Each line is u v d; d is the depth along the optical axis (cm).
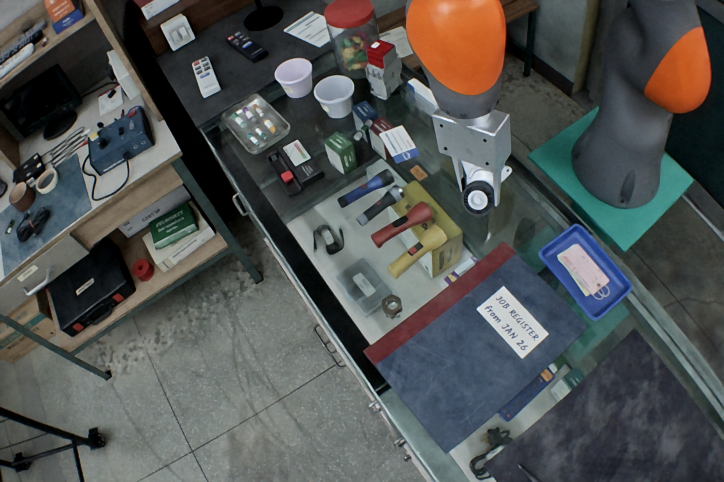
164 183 133.3
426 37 54.8
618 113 84.4
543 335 71.1
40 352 197.2
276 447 160.2
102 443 166.5
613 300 72.8
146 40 140.2
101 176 128.8
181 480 158.5
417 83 98.3
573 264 77.3
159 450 165.7
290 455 157.9
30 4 119.5
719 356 139.0
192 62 127.1
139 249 175.4
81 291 161.5
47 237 121.5
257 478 155.3
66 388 185.5
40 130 149.8
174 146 128.1
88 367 171.8
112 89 149.1
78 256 130.0
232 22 133.9
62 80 131.6
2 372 195.5
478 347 72.5
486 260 79.4
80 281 163.9
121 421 174.0
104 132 129.5
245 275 197.5
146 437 169.2
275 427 164.0
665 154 101.8
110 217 130.1
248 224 210.0
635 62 70.5
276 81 116.0
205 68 120.1
